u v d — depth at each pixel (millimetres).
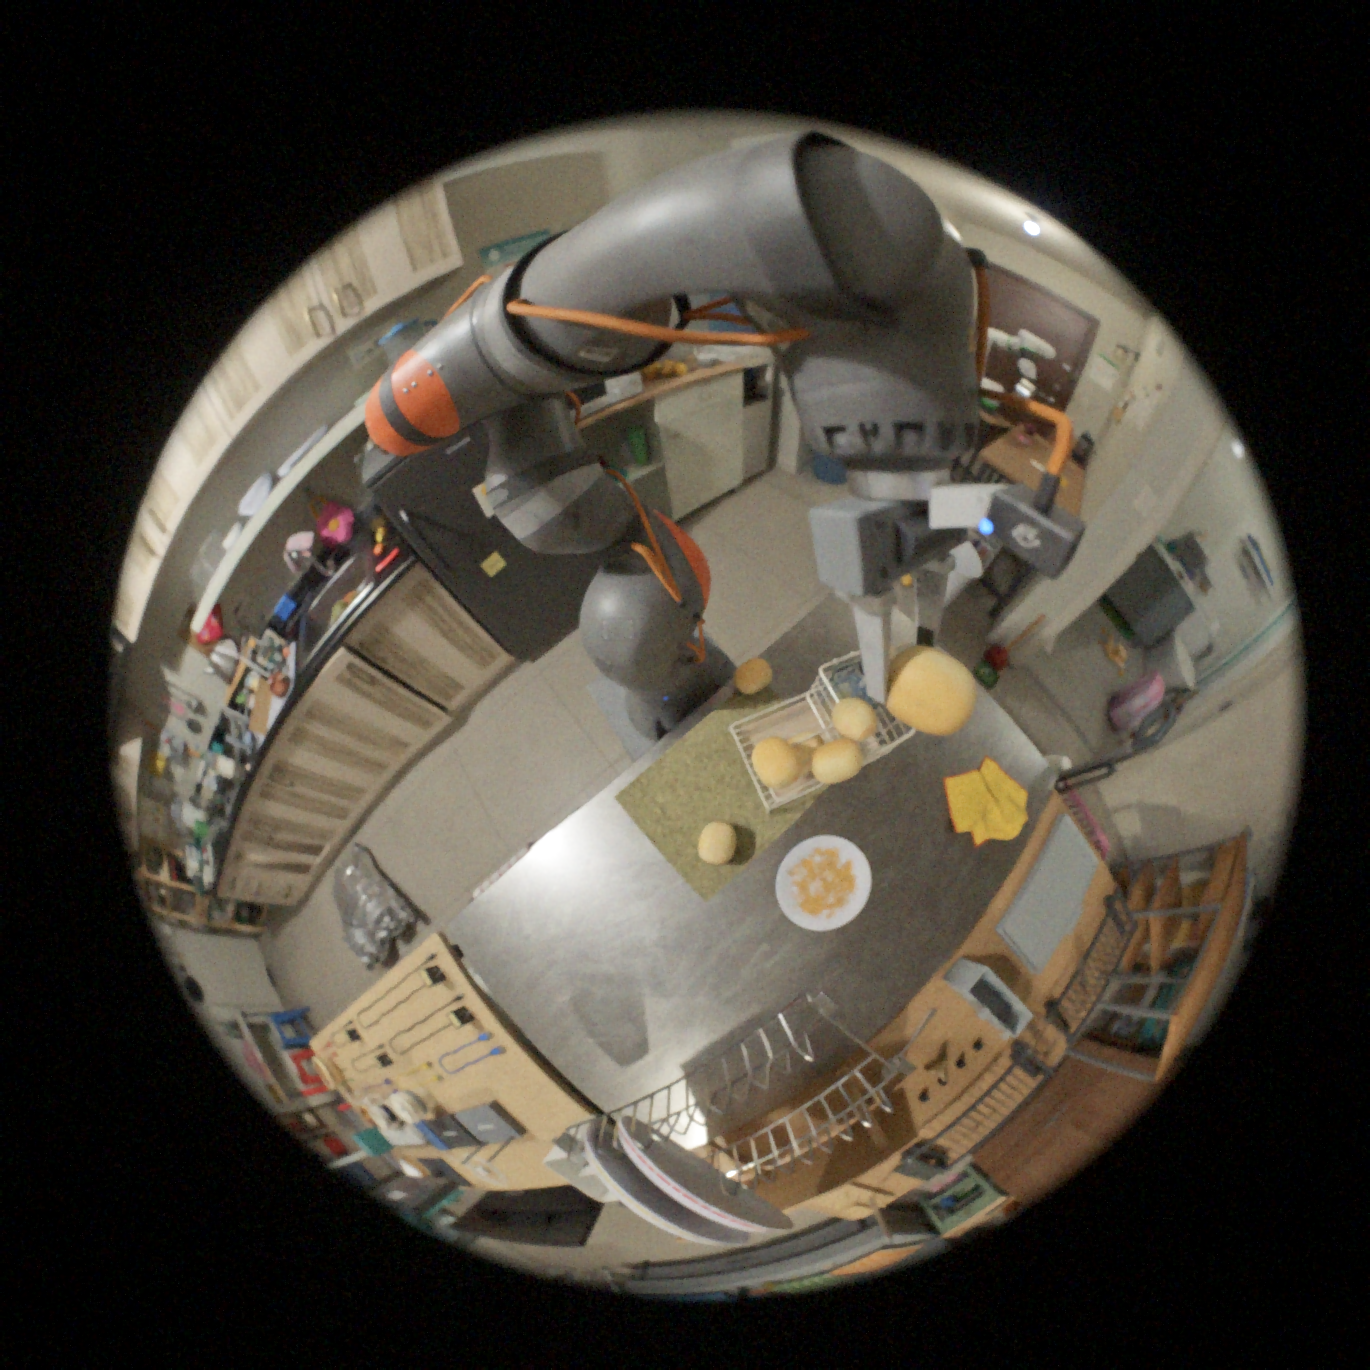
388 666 1064
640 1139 205
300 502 648
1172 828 696
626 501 397
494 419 283
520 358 145
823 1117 385
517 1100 380
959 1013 449
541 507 329
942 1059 400
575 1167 195
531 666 1674
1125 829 1046
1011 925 493
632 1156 140
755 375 1545
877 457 133
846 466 161
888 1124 260
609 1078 424
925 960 482
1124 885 932
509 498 314
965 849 552
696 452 1583
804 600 1723
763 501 2020
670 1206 110
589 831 613
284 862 924
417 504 753
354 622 821
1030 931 478
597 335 122
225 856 504
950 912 511
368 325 336
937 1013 459
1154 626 1226
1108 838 1114
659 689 592
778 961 512
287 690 724
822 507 163
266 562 641
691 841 596
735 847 562
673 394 1219
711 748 654
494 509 332
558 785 1453
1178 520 716
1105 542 720
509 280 87
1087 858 509
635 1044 458
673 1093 411
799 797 613
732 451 1728
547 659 1682
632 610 450
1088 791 1237
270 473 438
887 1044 448
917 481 139
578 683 1623
